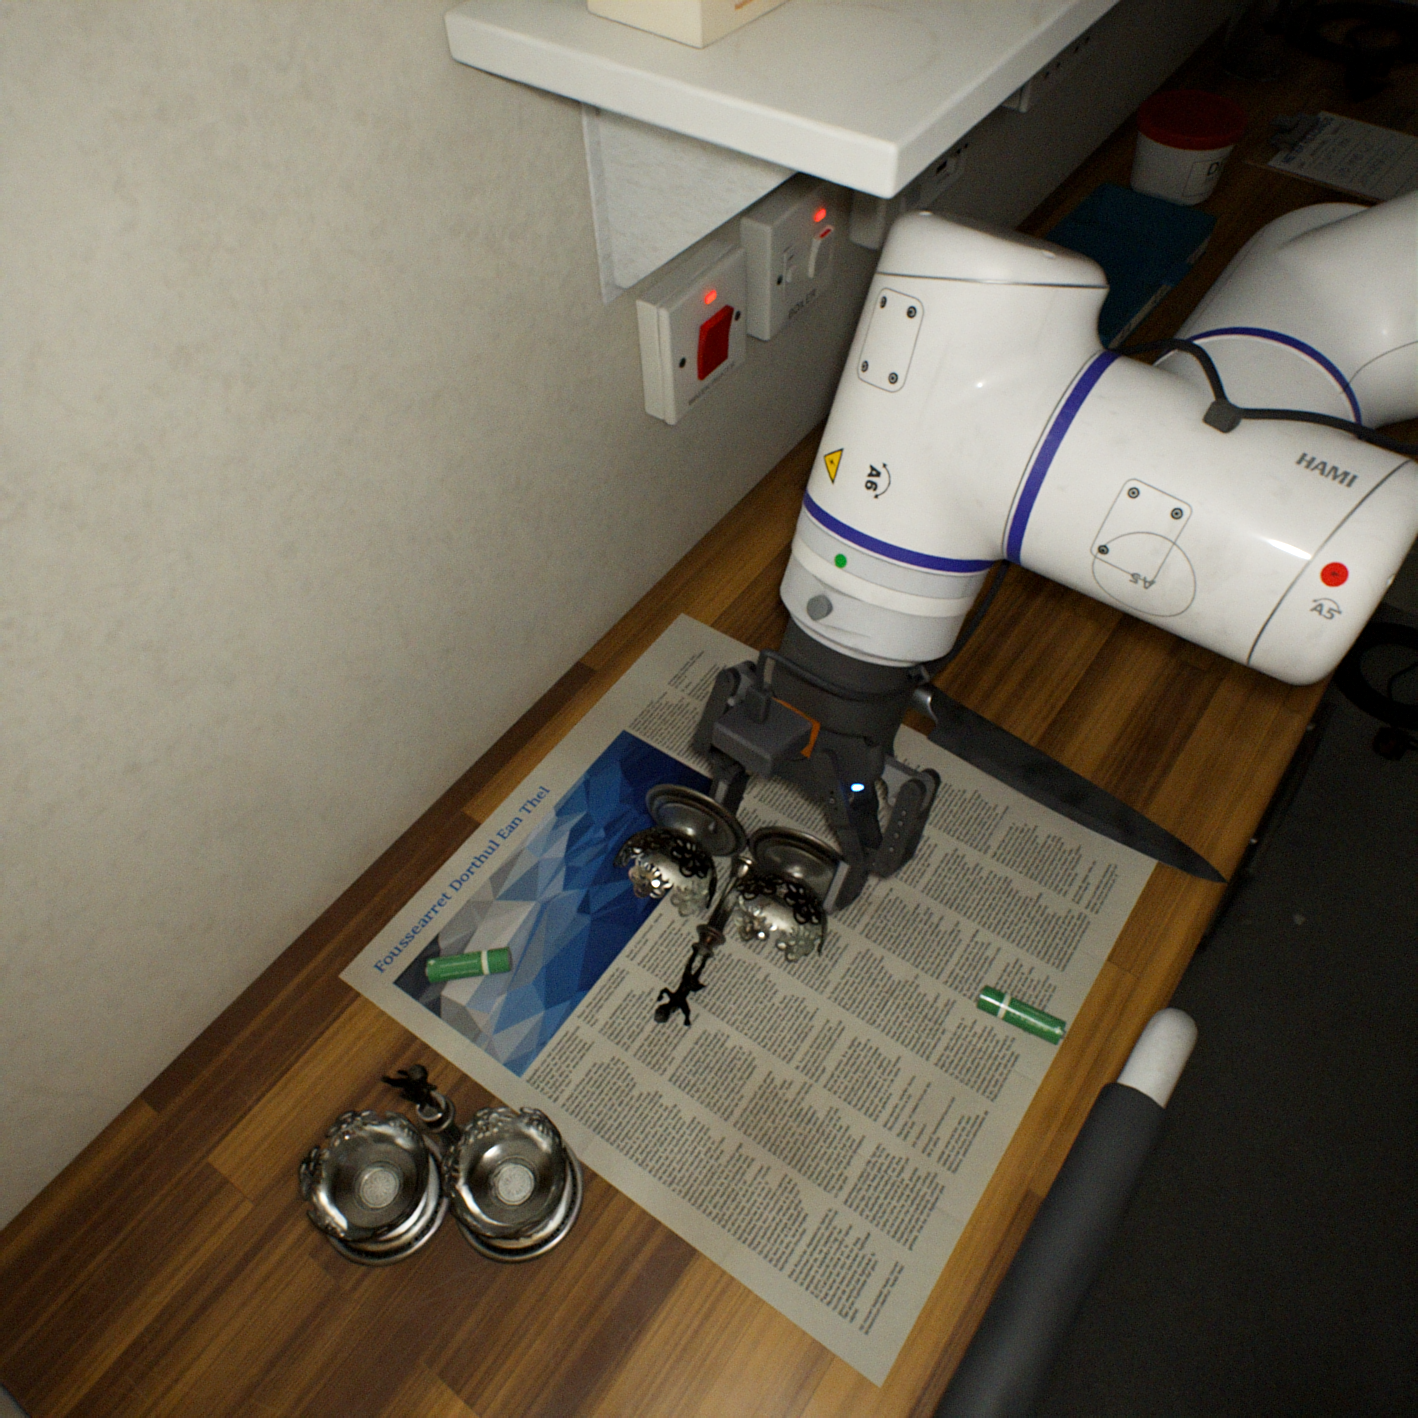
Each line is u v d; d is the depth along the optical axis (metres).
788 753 0.548
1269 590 0.438
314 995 0.672
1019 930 0.682
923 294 0.473
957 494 0.496
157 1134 0.625
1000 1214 0.585
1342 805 1.769
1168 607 0.469
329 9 0.434
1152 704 0.782
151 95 0.394
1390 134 1.241
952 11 0.458
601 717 0.791
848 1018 0.652
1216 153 1.126
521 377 0.627
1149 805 0.733
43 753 0.482
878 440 0.503
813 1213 0.588
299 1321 0.566
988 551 0.518
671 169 0.571
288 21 0.423
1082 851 0.713
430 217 0.522
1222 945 1.633
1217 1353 1.322
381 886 0.716
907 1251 0.576
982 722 0.765
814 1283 0.568
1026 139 1.074
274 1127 0.625
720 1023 0.653
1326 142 1.235
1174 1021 0.530
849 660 0.560
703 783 0.755
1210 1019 1.567
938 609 0.537
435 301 0.548
